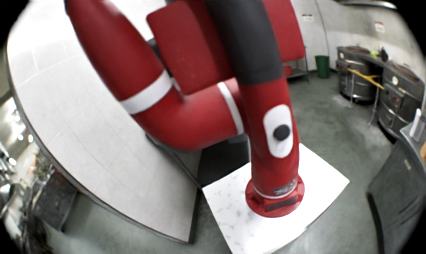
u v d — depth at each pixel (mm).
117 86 174
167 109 236
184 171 1159
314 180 385
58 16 202
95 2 77
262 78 175
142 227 704
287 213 337
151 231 754
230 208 435
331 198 305
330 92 1971
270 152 252
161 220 787
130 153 736
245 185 489
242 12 121
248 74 179
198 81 216
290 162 263
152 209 755
